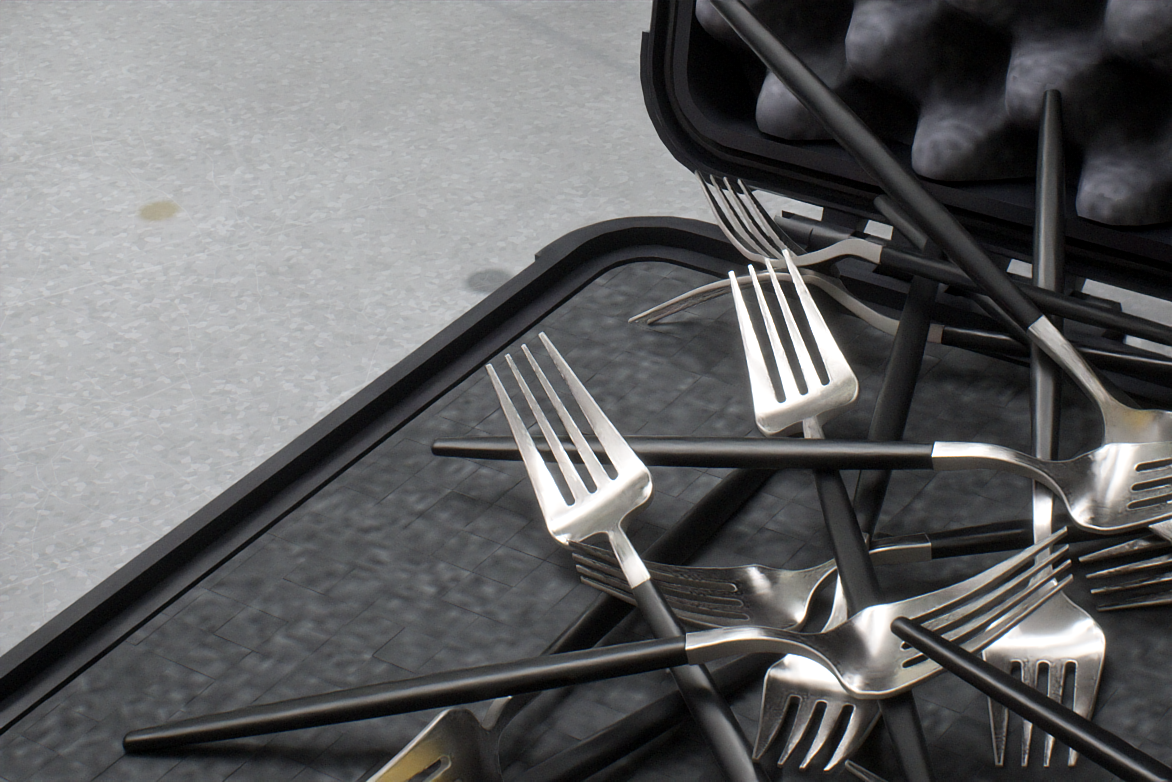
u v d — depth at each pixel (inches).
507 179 45.55
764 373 30.05
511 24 50.59
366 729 26.15
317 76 49.24
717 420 30.25
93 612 27.56
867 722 25.53
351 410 30.35
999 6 31.65
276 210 45.12
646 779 25.30
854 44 32.37
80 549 37.38
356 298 42.58
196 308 42.62
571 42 49.80
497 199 44.99
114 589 27.81
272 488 29.41
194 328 42.11
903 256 30.15
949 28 32.51
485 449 28.93
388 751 25.86
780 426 29.35
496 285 42.66
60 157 47.17
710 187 44.91
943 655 24.06
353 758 25.80
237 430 39.64
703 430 30.10
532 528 28.74
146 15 51.87
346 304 42.45
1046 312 28.25
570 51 49.48
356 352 41.25
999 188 32.09
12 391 40.89
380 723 26.21
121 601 27.86
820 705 25.96
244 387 40.60
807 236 32.96
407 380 30.93
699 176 33.10
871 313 30.81
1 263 44.18
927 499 28.76
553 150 46.32
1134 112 31.71
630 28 50.14
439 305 42.26
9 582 36.84
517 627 27.34
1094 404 27.96
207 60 50.06
